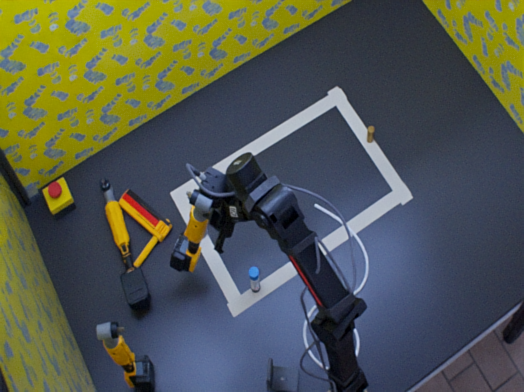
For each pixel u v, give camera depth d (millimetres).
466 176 2015
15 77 1707
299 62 2196
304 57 2203
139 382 1734
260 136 2096
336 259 1933
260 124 2113
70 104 1892
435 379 2585
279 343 1847
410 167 2034
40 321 1433
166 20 1877
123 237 1940
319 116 2115
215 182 1429
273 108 2133
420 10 2260
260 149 2079
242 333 1862
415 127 2086
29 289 1480
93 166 2082
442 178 2016
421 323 1850
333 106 2127
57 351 1474
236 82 2176
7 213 1661
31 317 1346
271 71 2187
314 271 1368
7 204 1732
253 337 1856
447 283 1890
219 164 2065
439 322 1848
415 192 2002
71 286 1934
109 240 1985
